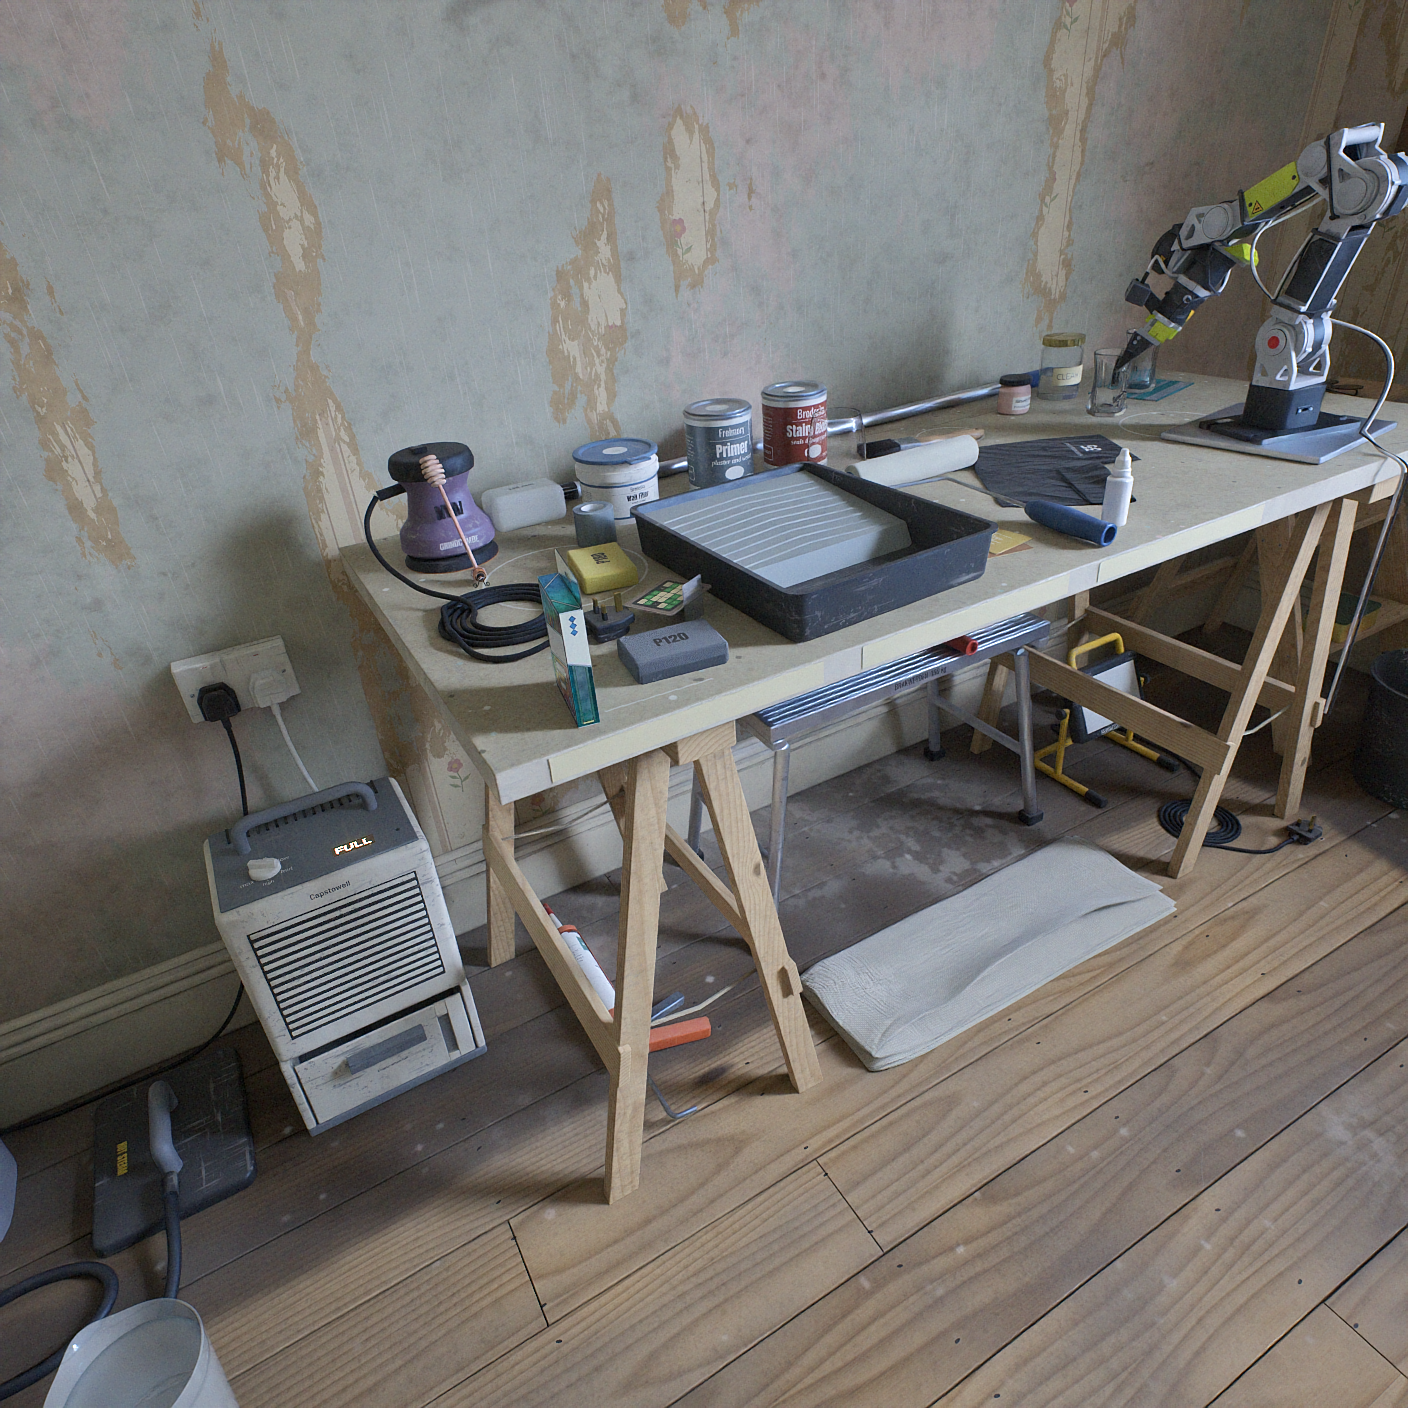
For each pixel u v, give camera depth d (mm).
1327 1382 1076
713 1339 1149
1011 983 1568
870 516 1207
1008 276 1802
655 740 893
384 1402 1121
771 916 1219
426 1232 1290
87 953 1456
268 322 1227
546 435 1474
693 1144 1370
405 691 1534
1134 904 1704
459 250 1304
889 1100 1409
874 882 1819
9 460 1156
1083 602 2128
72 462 1187
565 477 1519
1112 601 2394
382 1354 1165
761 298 1562
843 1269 1207
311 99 1157
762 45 1396
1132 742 2133
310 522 1353
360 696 1500
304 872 1253
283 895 1227
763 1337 1149
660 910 1795
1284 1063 1421
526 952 1731
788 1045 1360
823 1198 1288
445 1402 1116
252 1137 1439
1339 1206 1238
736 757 1950
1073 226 1831
